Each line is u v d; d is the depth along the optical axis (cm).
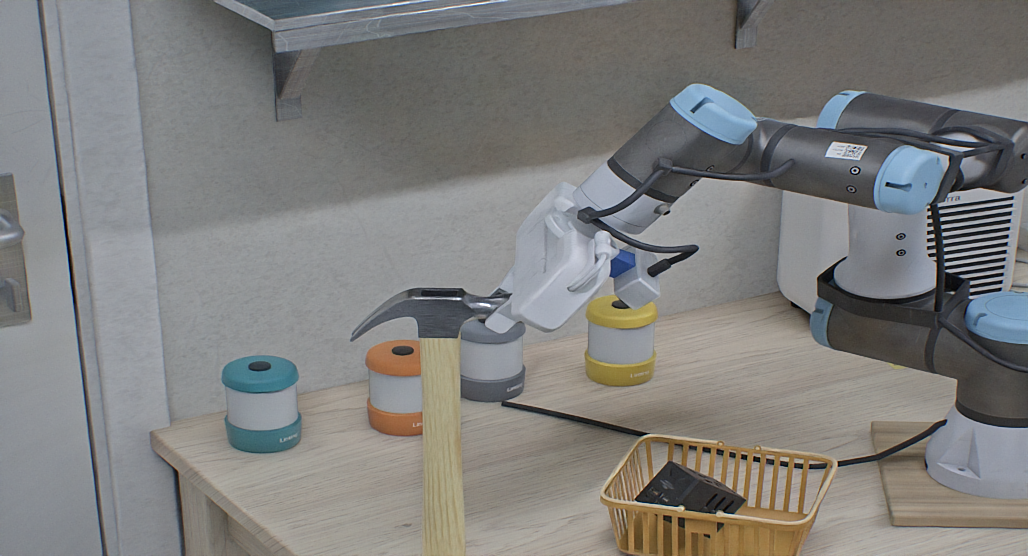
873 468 217.0
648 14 230.5
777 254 254.8
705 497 198.3
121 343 217.7
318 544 203.2
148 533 230.0
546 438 222.7
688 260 248.9
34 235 209.3
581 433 223.7
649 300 178.8
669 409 228.8
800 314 250.9
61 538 226.8
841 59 245.6
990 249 244.8
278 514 208.4
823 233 239.3
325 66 215.5
